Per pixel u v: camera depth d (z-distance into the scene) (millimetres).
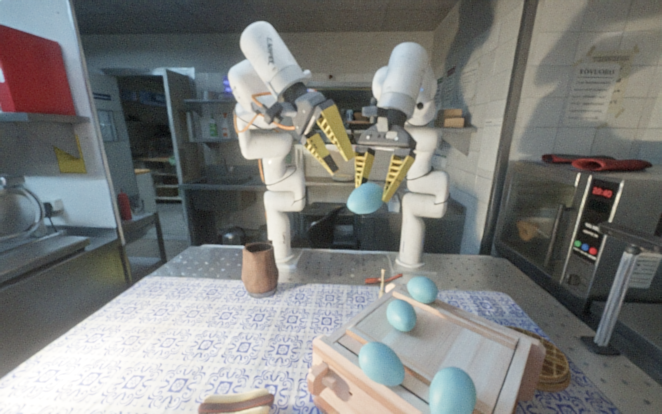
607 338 738
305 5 2322
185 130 5386
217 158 3409
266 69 509
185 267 1172
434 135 900
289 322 840
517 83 1414
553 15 1323
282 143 915
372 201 529
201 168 3446
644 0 1283
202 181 3233
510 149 1507
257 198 3521
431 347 524
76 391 611
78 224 1479
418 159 1001
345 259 1263
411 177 1055
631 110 1415
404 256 1181
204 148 3384
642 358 796
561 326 838
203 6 2364
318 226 2108
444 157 2424
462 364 486
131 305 912
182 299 948
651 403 600
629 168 1031
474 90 1872
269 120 513
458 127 1844
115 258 1464
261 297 954
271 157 998
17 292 1025
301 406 584
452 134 1909
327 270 1161
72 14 1194
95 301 1355
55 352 717
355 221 3102
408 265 1162
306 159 3338
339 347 520
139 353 717
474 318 607
